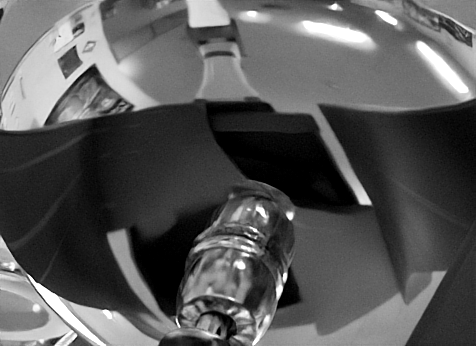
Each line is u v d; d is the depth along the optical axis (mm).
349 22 111
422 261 119
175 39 114
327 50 112
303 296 123
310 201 116
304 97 113
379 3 112
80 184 123
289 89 112
